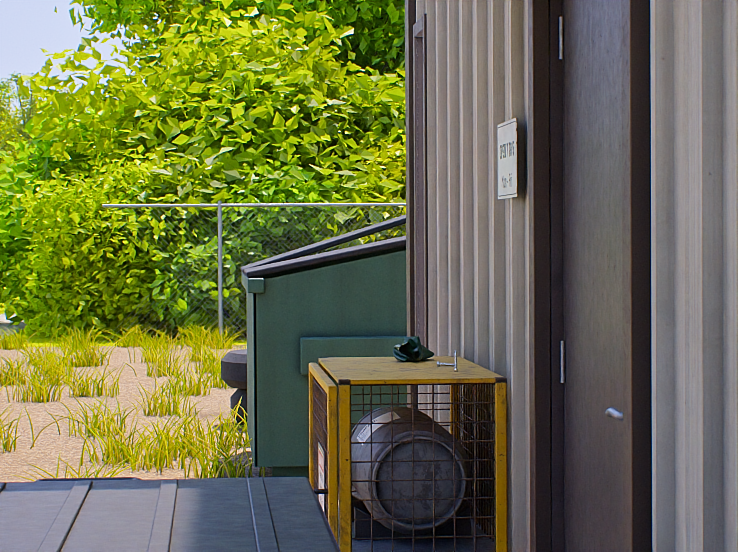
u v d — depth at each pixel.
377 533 5.018
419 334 6.861
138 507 2.329
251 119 26.819
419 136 6.847
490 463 5.012
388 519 4.767
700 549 2.923
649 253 3.359
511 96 4.712
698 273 2.921
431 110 6.528
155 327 25.222
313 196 24.879
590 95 4.039
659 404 3.206
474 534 4.788
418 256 6.855
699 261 2.915
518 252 4.716
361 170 27.578
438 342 6.261
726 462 2.878
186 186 25.109
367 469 4.904
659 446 3.207
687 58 3.089
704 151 2.894
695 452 3.062
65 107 27.478
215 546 2.029
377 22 35.638
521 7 4.700
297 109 26.271
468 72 5.615
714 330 2.896
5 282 27.526
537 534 4.377
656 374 3.206
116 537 2.094
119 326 25.536
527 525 4.698
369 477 4.895
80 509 2.315
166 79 27.871
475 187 5.534
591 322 4.048
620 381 3.766
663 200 3.196
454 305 5.935
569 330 4.297
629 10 3.350
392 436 4.763
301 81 27.151
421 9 6.823
